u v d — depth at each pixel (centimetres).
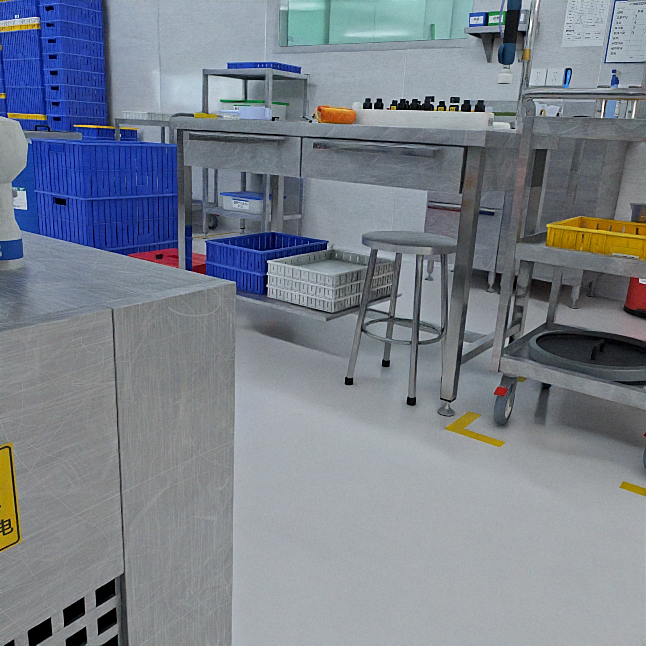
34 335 29.0
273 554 120.1
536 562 121.9
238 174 487.5
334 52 415.2
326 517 132.6
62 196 277.1
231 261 237.2
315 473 149.5
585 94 142.0
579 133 151.3
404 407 188.8
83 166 263.5
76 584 34.1
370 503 138.5
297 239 265.5
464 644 101.1
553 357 174.9
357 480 147.5
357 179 185.5
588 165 294.1
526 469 156.6
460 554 123.1
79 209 271.5
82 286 36.1
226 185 497.4
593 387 161.5
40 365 29.6
